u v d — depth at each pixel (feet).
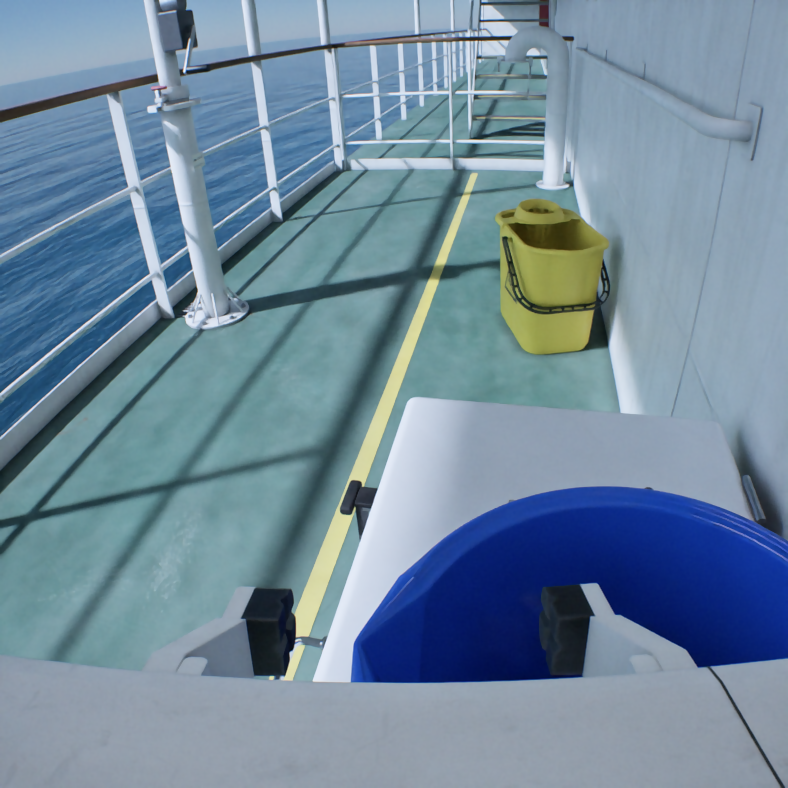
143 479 5.593
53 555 4.783
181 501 5.309
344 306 8.529
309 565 4.618
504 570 1.154
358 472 5.512
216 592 4.425
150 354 7.731
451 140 14.845
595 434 2.645
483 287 8.802
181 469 5.693
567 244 7.493
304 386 6.812
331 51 14.080
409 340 7.554
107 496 5.406
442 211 12.152
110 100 6.814
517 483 2.417
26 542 4.919
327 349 7.501
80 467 5.794
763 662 0.322
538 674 1.418
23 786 0.247
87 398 6.910
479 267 9.466
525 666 1.385
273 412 6.415
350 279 9.354
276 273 9.798
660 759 0.259
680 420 2.684
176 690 0.321
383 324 7.977
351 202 13.148
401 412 6.270
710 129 2.633
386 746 0.281
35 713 0.294
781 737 0.261
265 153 11.458
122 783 0.253
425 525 2.258
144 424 6.373
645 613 1.234
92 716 0.296
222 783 0.257
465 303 8.373
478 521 1.084
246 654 0.447
